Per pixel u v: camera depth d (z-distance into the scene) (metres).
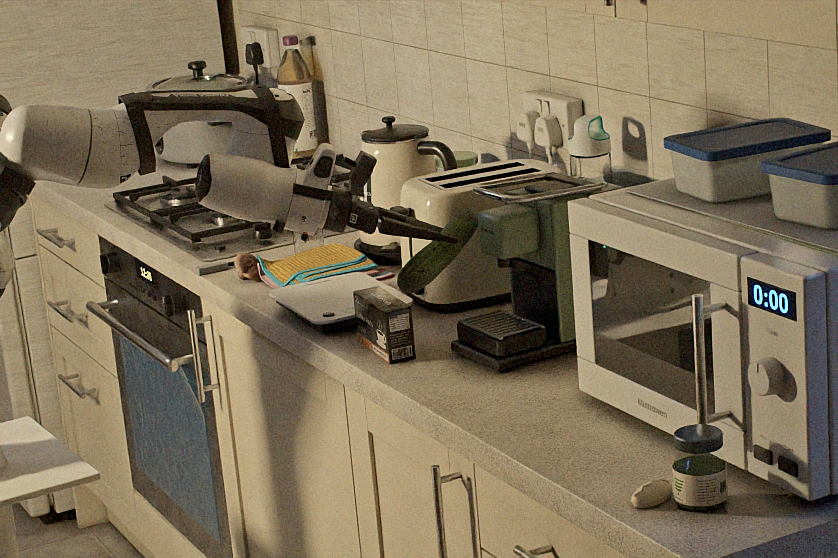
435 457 2.442
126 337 3.459
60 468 2.820
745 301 1.989
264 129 2.539
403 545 2.622
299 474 2.952
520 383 2.448
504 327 2.530
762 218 2.106
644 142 2.861
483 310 2.784
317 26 3.913
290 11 4.030
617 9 2.289
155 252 3.312
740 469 2.099
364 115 3.789
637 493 2.013
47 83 4.149
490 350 2.502
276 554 3.137
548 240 2.501
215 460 3.315
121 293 3.647
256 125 2.537
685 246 2.072
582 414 2.315
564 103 2.990
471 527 2.385
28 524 4.439
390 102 3.664
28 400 4.289
